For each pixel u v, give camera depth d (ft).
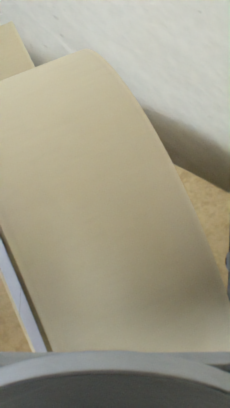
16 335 0.975
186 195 0.575
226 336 0.575
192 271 0.566
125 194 0.573
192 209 0.572
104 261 0.560
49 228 0.564
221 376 0.300
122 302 0.558
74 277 0.556
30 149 0.593
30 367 0.301
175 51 1.063
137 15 1.066
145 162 0.582
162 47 1.076
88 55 0.666
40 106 0.619
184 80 1.091
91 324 0.554
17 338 0.973
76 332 0.552
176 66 1.082
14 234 0.562
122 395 0.277
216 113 1.092
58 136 0.597
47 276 0.554
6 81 0.671
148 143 0.589
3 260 0.763
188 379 0.292
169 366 0.298
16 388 0.289
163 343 0.564
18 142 0.598
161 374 0.292
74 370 0.293
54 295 0.553
